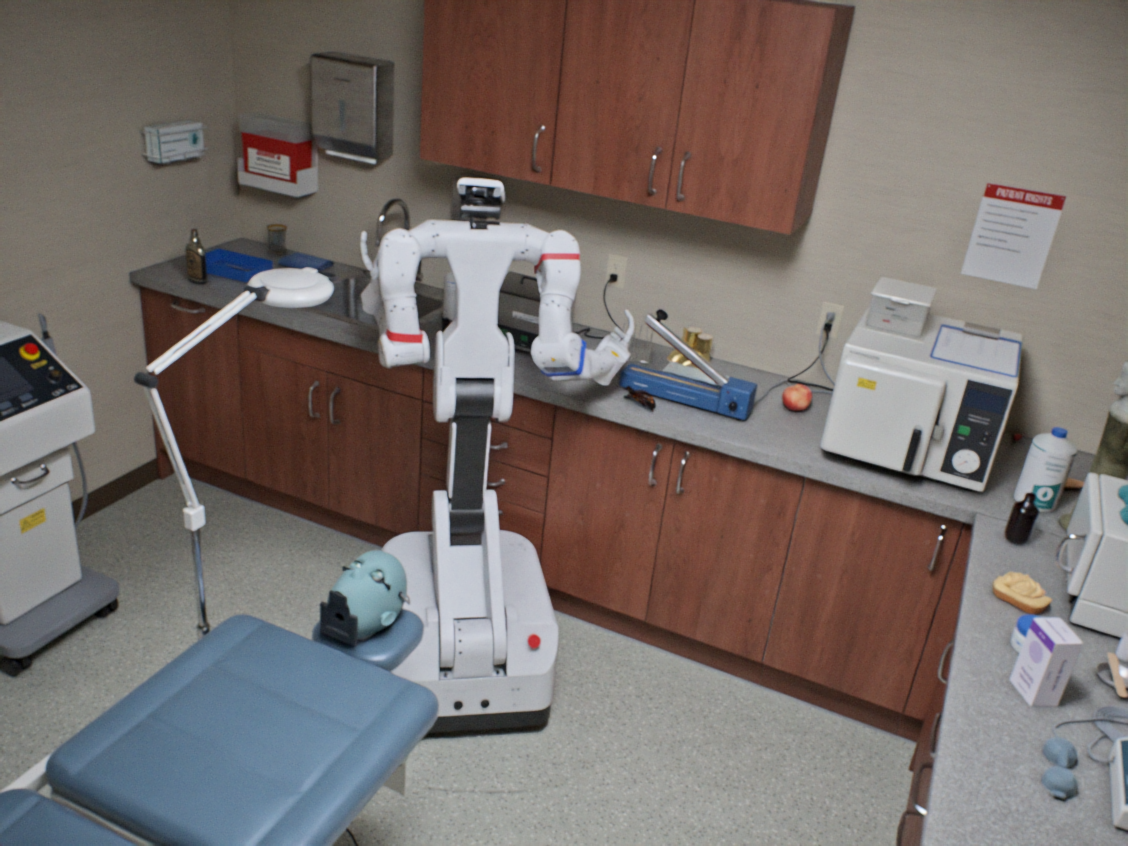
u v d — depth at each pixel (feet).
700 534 10.432
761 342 11.387
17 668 10.093
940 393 8.788
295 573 12.173
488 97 10.571
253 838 6.248
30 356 9.745
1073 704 6.719
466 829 9.012
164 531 12.702
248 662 7.648
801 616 10.287
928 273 10.342
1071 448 8.852
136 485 13.453
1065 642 6.439
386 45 11.988
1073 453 8.840
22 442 9.371
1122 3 8.815
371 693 7.470
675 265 11.478
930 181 10.007
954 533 9.264
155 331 12.737
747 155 9.656
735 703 10.845
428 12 10.500
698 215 10.083
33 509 10.109
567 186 10.568
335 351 11.602
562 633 11.630
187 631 11.043
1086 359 10.015
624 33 9.719
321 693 7.421
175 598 11.532
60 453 10.156
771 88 9.334
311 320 11.527
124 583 11.690
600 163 10.317
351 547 12.776
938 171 9.942
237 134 13.417
